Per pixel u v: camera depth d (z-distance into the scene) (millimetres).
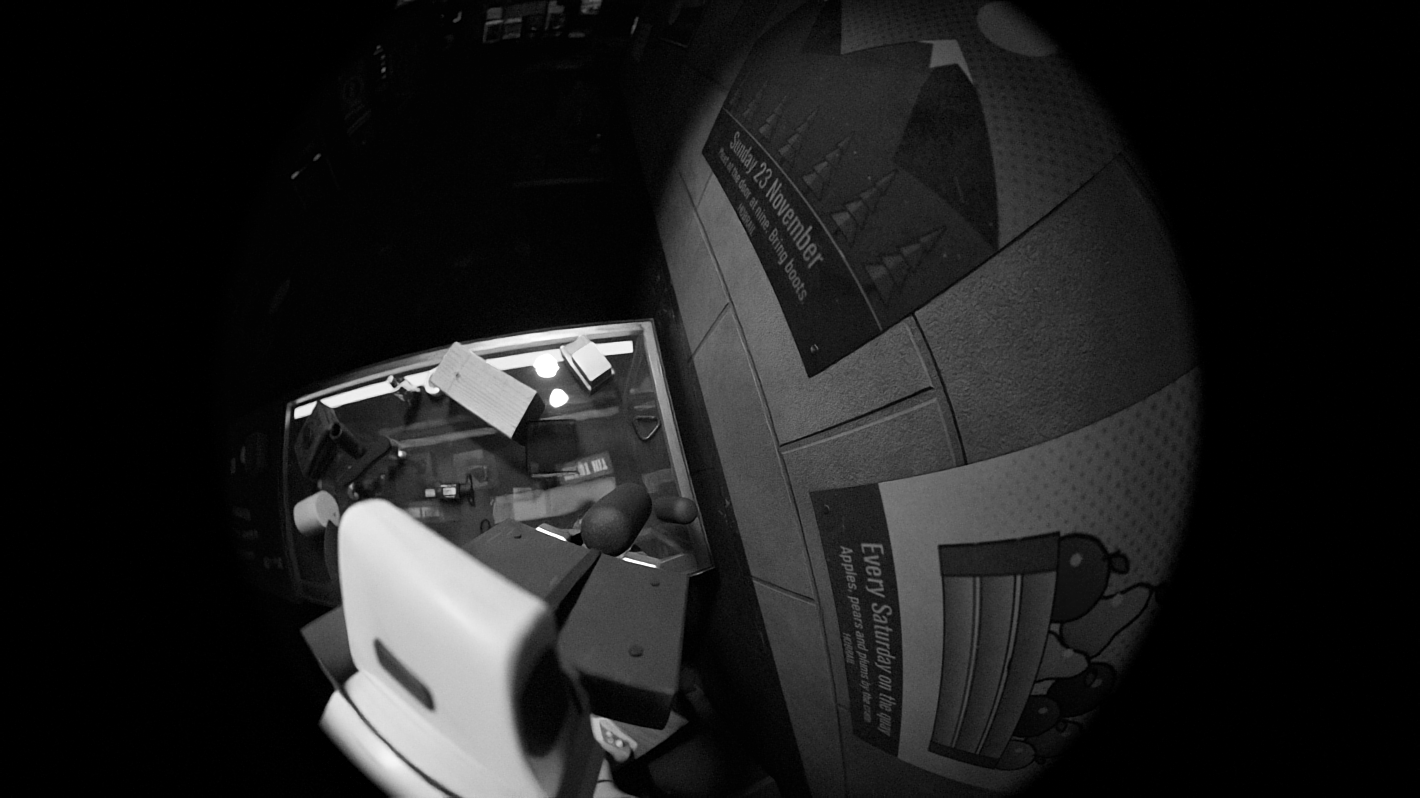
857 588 222
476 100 2000
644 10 493
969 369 126
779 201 249
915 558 166
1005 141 51
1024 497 90
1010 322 95
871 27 65
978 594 108
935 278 135
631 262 907
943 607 133
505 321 1391
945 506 145
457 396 358
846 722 203
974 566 117
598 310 1633
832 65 122
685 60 331
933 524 154
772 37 150
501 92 2258
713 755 539
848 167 165
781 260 269
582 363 475
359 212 945
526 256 1561
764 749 470
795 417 293
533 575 114
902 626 166
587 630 92
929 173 110
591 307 1622
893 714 142
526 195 975
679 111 405
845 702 214
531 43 2709
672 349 622
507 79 2535
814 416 267
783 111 197
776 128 216
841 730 207
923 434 163
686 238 472
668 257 569
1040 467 82
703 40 257
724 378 425
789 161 218
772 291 294
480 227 1484
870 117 126
